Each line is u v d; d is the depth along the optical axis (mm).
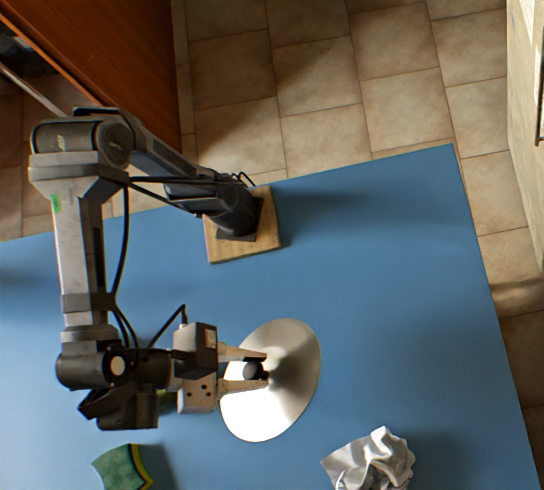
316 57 2229
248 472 976
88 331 651
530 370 1915
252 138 2135
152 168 809
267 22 2270
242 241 1072
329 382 1016
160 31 2134
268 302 1054
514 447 989
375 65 2220
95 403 683
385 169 1125
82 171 645
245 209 1041
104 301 665
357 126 2151
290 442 989
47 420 997
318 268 1072
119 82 1778
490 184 2091
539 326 1955
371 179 1120
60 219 648
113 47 1785
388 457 947
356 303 1054
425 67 2219
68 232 649
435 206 1105
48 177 643
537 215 1722
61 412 1001
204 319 1045
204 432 993
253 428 855
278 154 2119
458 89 2194
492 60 2229
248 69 2213
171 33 2226
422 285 1064
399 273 1070
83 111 724
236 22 2269
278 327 910
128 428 709
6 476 972
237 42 2245
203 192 911
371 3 2295
